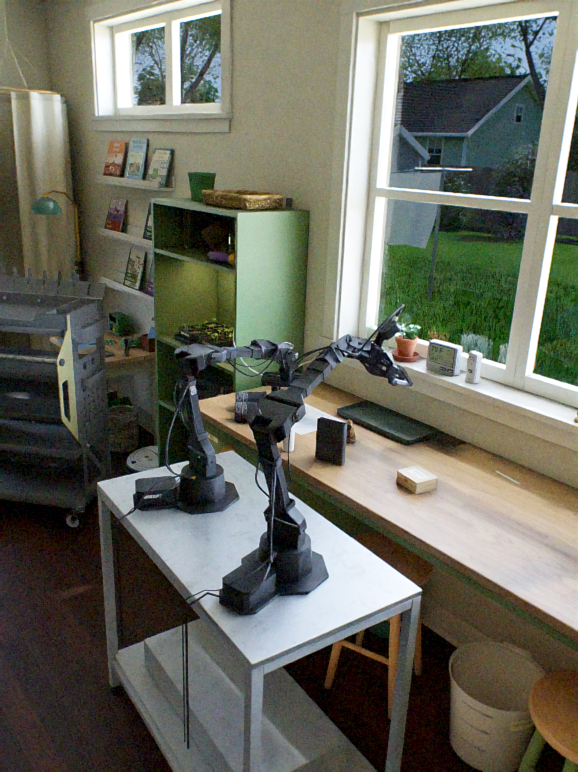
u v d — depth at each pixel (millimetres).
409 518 1864
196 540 1772
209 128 3247
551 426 2092
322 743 1819
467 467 2180
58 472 3517
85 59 4181
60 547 3092
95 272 4641
